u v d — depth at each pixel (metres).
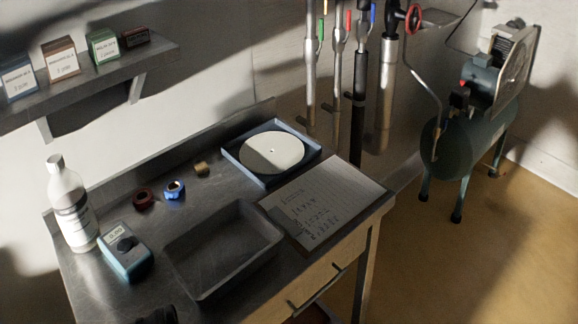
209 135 1.179
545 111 2.355
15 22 0.727
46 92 0.690
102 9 0.867
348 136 1.843
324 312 1.459
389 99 1.717
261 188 1.046
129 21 0.930
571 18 1.996
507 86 2.169
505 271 1.900
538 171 2.525
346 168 1.095
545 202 2.299
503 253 1.998
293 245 0.881
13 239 0.896
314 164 1.123
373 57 1.746
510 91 2.067
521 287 1.809
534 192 2.383
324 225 0.925
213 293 0.741
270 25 1.266
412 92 2.140
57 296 1.055
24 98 0.678
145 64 0.794
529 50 2.107
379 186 1.030
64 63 0.724
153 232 0.923
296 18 1.333
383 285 1.896
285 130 1.265
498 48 2.115
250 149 1.178
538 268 1.891
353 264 2.011
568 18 2.011
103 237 0.857
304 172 1.090
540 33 2.200
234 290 0.790
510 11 2.316
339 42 1.384
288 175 1.084
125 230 0.876
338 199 0.995
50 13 0.778
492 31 2.102
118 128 1.023
